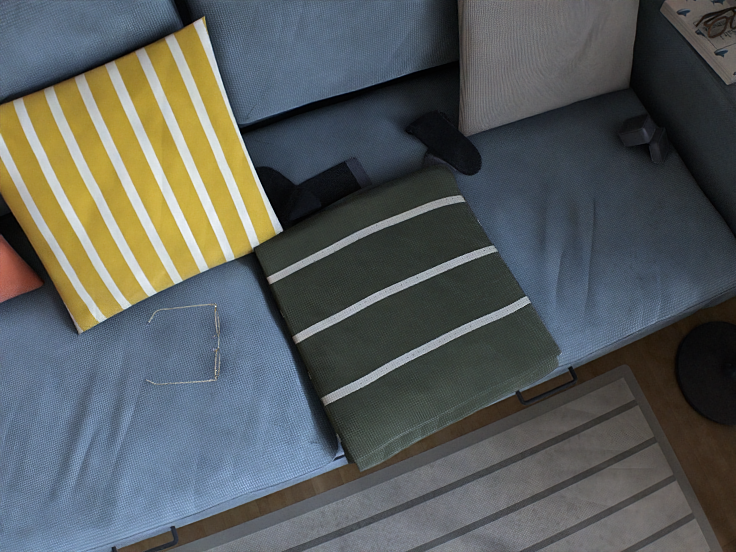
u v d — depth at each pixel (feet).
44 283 3.466
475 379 3.207
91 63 2.887
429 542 4.193
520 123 3.891
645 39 3.843
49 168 2.784
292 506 4.311
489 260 3.435
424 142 3.807
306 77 3.464
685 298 3.457
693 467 4.371
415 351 3.243
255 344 3.326
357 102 3.985
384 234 3.501
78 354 3.324
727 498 4.267
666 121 3.968
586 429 4.494
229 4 2.984
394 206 3.550
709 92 3.471
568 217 3.670
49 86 2.873
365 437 3.099
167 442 3.122
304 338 3.330
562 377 4.673
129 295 3.252
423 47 3.571
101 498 2.999
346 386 3.195
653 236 3.571
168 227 3.114
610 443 4.447
